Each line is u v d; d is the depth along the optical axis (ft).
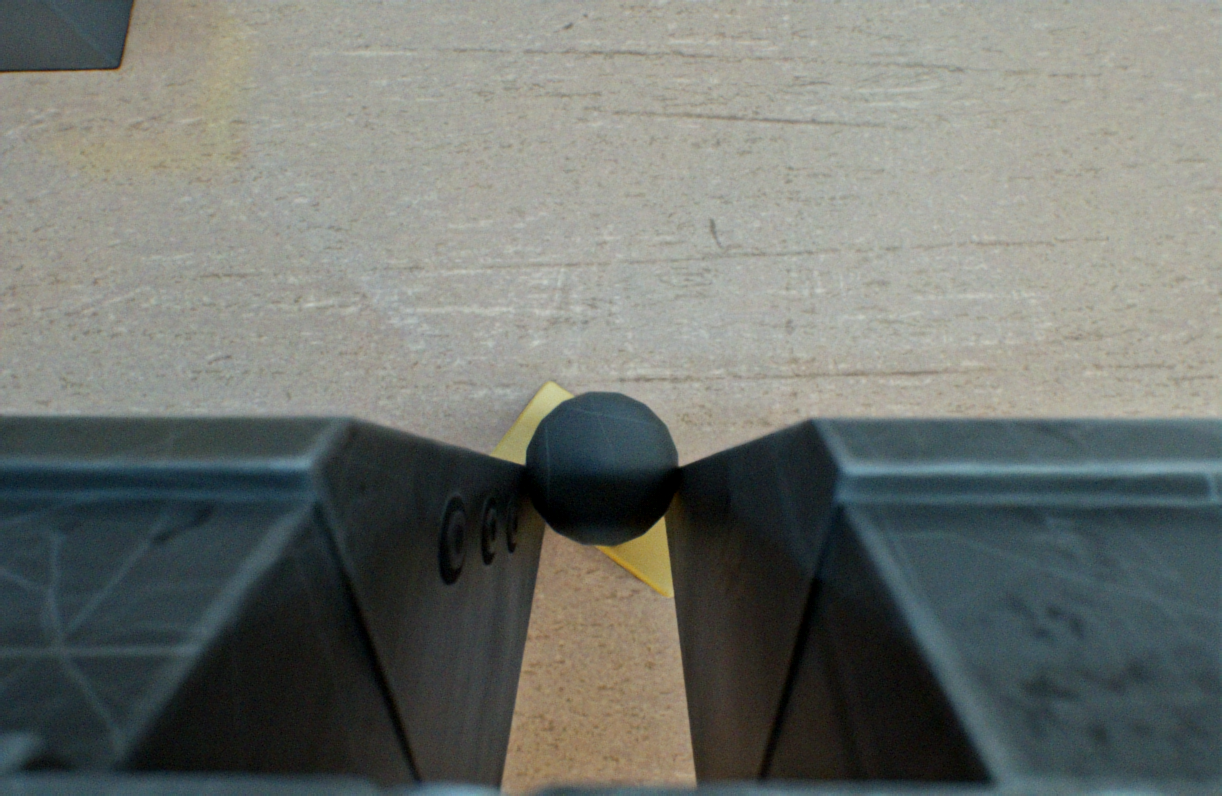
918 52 0.589
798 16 0.602
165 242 0.562
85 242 0.564
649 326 0.532
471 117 0.584
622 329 0.532
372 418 0.519
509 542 0.256
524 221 0.558
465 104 0.588
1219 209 0.544
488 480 0.216
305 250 0.556
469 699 0.188
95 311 0.548
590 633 0.476
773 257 0.544
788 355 0.523
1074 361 0.516
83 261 0.559
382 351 0.532
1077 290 0.530
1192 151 0.558
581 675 0.469
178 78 0.602
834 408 0.512
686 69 0.591
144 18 0.620
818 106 0.578
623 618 0.477
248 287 0.549
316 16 0.615
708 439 0.508
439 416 0.518
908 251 0.542
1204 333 0.519
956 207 0.551
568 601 0.481
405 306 0.542
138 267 0.556
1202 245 0.537
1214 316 0.522
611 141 0.575
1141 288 0.529
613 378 0.522
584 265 0.546
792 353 0.523
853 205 0.554
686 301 0.536
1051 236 0.542
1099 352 0.517
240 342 0.538
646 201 0.560
